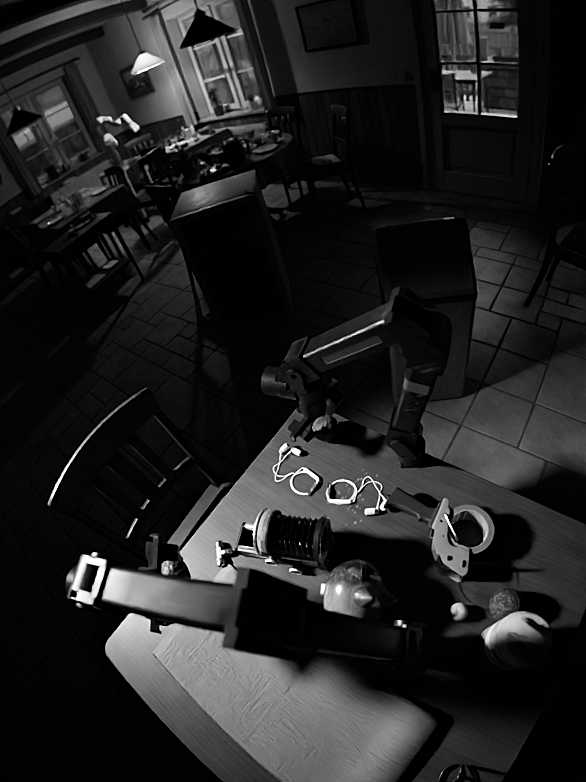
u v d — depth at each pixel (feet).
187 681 2.165
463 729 1.685
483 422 5.591
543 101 6.860
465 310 4.596
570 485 4.634
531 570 2.135
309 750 1.782
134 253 12.736
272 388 2.571
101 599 1.347
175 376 7.897
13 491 6.994
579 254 5.273
